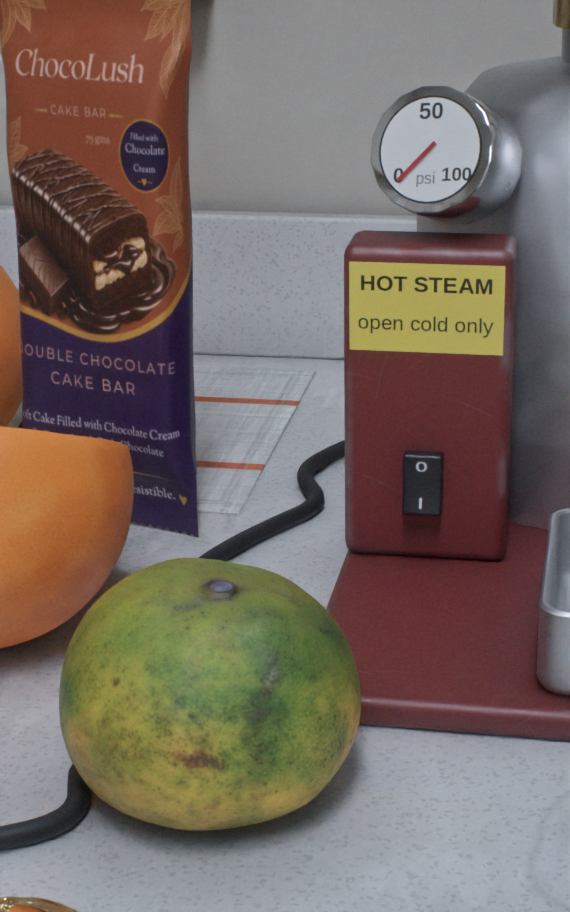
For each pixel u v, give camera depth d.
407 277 0.566
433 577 0.588
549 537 0.548
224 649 0.440
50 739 0.511
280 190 0.831
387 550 0.603
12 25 0.613
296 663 0.444
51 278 0.630
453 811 0.472
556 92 0.594
